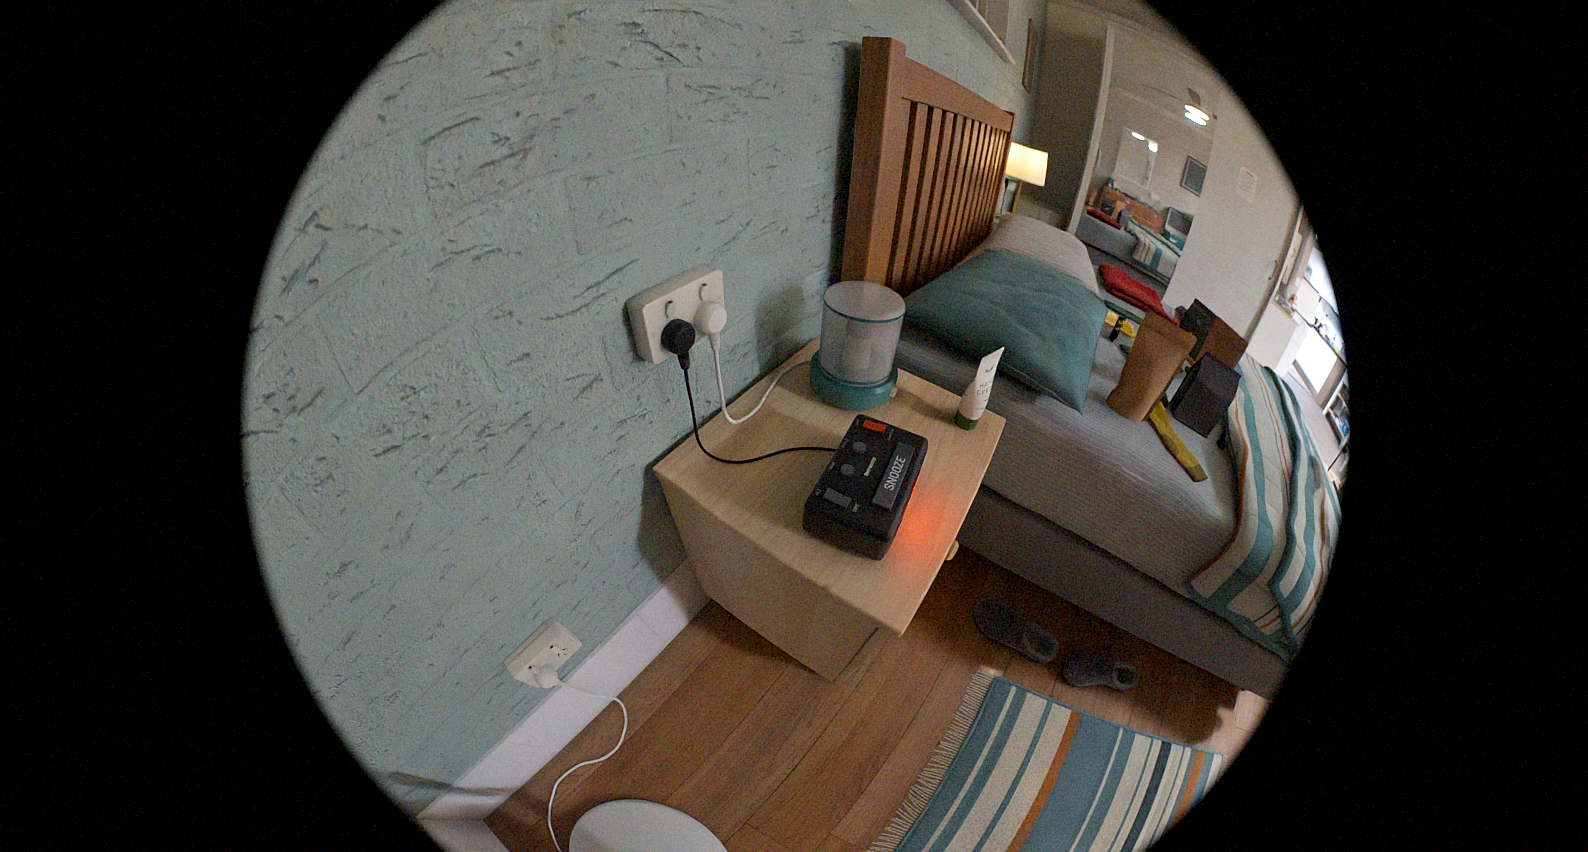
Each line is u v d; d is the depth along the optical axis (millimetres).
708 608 927
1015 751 636
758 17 293
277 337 96
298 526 136
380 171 125
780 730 720
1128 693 681
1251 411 675
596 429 437
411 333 210
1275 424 645
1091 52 1365
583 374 388
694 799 583
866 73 441
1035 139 2142
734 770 644
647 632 736
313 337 129
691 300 428
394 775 204
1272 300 1176
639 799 563
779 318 658
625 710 700
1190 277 1585
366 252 147
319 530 159
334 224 111
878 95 458
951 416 628
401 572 253
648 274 400
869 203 590
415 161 147
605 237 332
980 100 788
